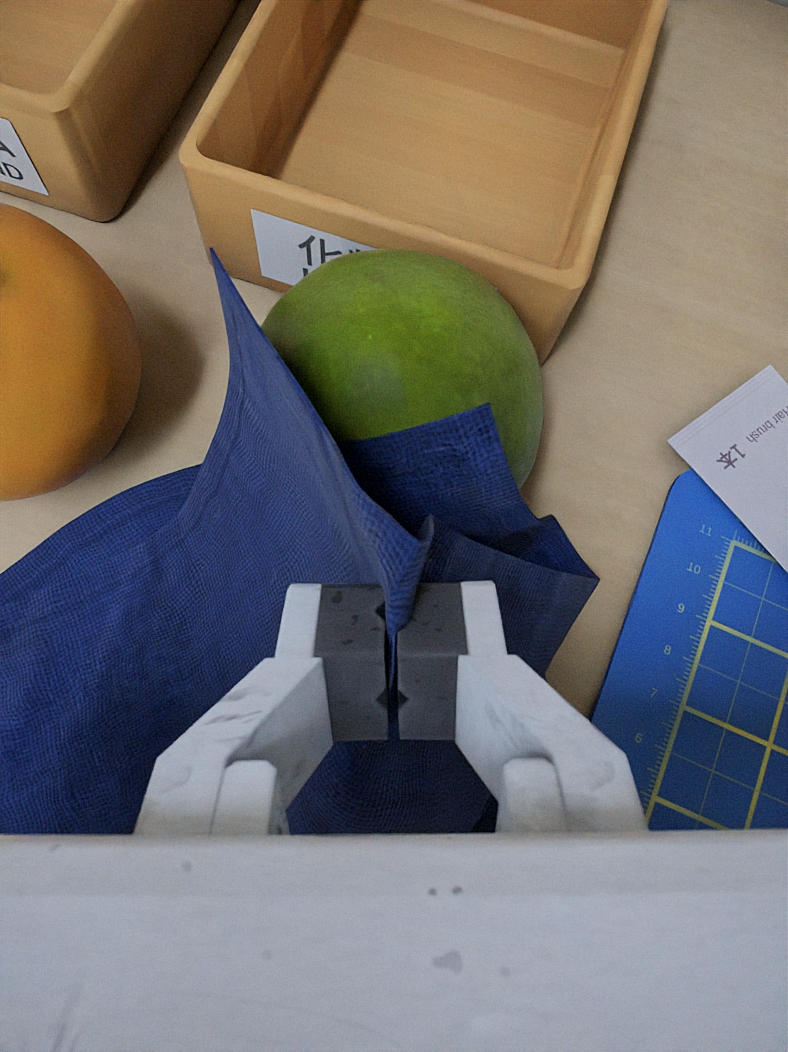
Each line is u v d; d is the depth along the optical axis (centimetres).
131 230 22.3
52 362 15.0
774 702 19.1
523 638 15.1
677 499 20.6
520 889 5.8
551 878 5.9
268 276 21.1
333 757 11.4
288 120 23.1
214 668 16.4
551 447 21.1
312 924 5.7
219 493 17.0
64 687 17.9
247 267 21.1
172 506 19.8
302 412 11.2
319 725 9.8
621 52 24.8
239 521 16.5
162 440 20.4
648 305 22.7
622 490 20.8
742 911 5.6
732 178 24.3
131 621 18.3
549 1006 5.1
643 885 5.8
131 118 21.1
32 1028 5.1
